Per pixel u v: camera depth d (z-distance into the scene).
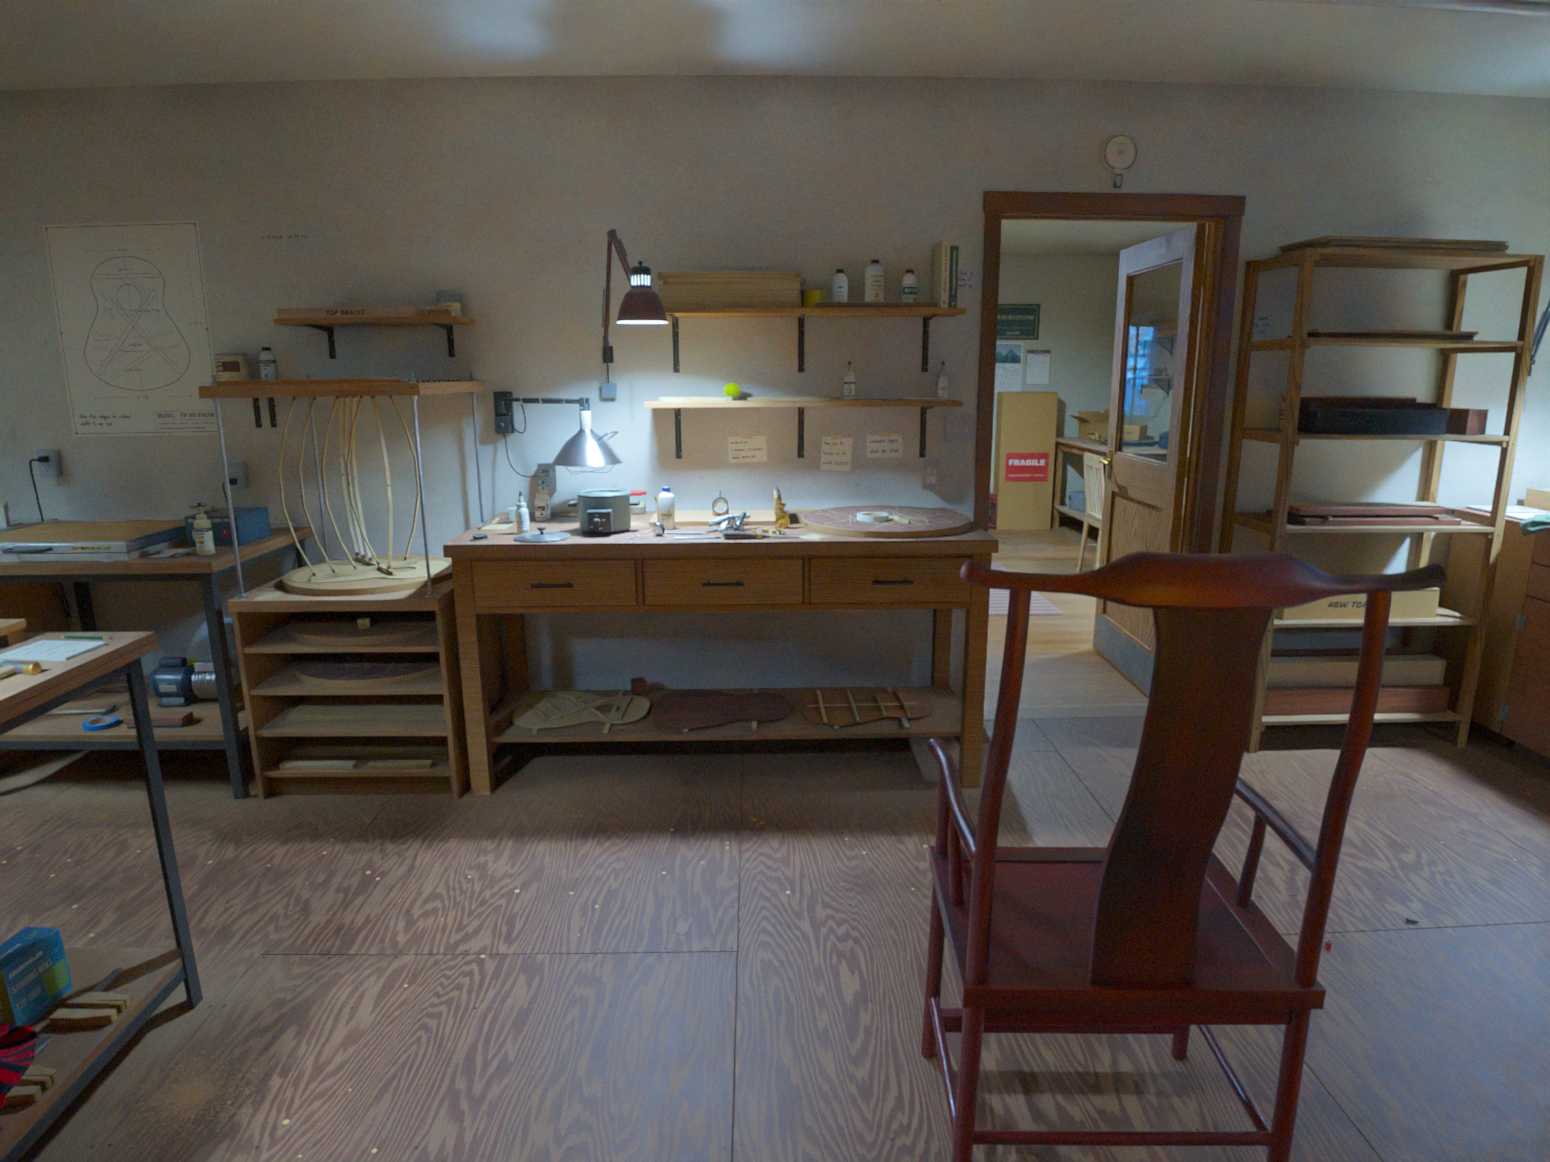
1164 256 3.866
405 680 3.122
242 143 3.272
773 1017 2.059
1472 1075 1.834
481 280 3.407
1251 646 1.185
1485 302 3.520
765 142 3.326
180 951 2.051
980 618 3.069
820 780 3.280
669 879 2.634
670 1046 1.967
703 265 3.417
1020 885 1.708
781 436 3.569
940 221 3.404
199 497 3.558
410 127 3.279
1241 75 3.220
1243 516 3.578
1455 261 3.213
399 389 2.801
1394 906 2.450
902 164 3.355
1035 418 8.329
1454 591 3.684
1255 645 1.185
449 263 3.390
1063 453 8.623
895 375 3.528
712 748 3.565
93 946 2.285
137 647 1.864
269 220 3.336
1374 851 2.741
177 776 3.296
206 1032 1.987
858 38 2.909
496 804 3.096
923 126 3.327
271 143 3.276
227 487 2.882
